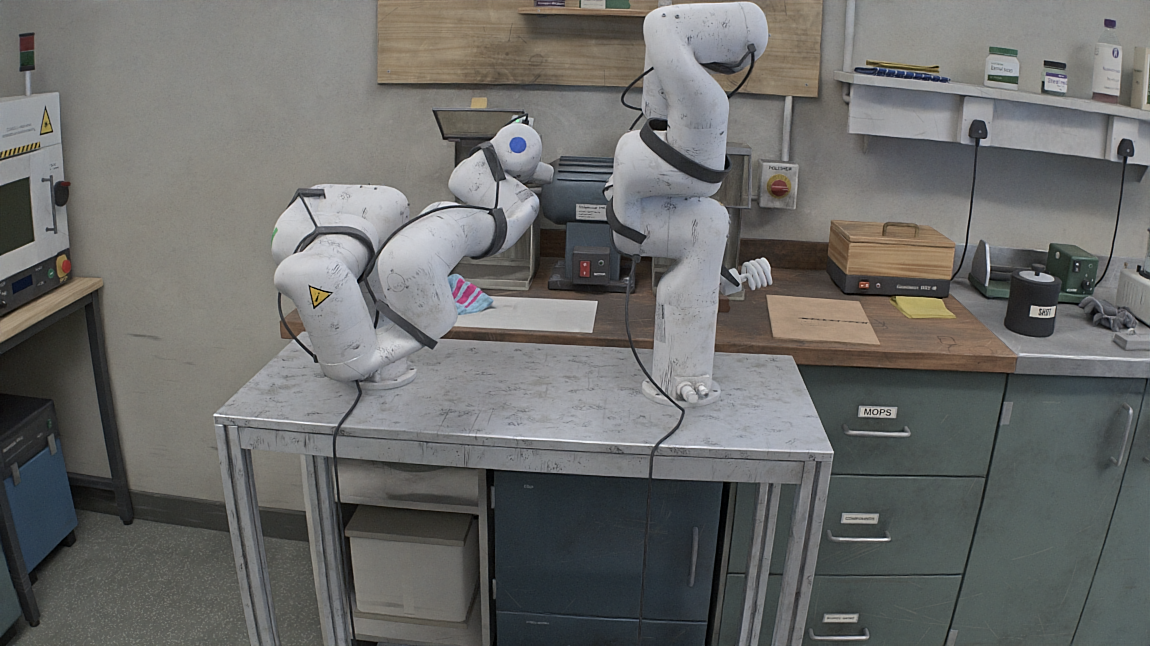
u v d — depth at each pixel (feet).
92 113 7.456
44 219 7.030
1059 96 6.558
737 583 6.200
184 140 7.485
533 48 7.010
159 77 7.324
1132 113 6.144
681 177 4.155
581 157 6.543
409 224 3.905
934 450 5.801
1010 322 5.947
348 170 7.479
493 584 6.318
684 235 4.364
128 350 8.145
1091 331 6.005
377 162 7.443
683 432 4.289
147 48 7.248
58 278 7.415
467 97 7.233
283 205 7.608
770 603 6.236
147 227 7.753
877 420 5.763
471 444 4.236
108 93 7.391
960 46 6.808
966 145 7.049
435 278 3.798
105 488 8.423
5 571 6.239
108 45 7.255
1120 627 6.166
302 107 7.339
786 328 5.826
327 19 7.101
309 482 5.711
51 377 8.317
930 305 6.404
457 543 6.553
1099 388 5.587
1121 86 6.759
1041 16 6.659
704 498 6.016
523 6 6.914
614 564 6.218
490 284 6.540
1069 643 6.229
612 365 5.128
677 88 3.900
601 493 6.054
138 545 8.201
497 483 6.086
